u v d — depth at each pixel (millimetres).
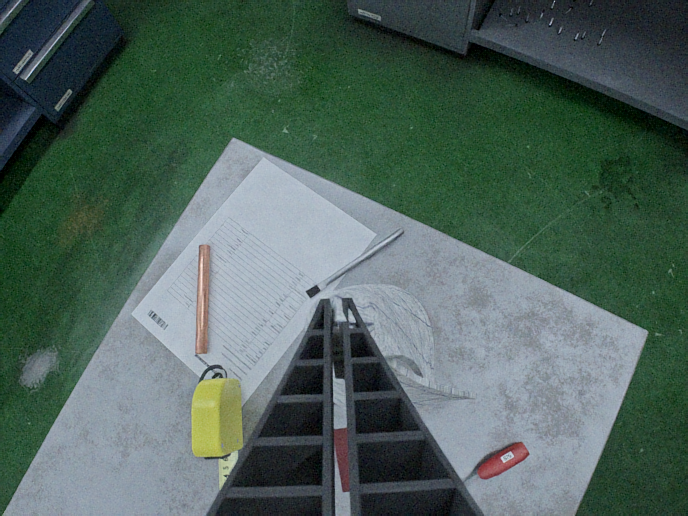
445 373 555
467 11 1433
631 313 1367
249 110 1717
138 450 564
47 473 566
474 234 1491
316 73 1735
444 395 329
